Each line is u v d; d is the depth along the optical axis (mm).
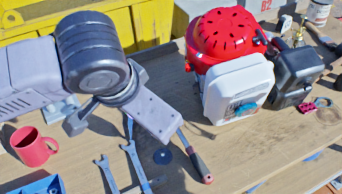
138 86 385
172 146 864
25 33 1713
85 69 273
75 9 1744
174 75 1104
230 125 913
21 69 280
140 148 864
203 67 809
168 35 2203
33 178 807
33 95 298
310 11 1281
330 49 1162
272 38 832
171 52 1209
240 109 790
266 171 791
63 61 286
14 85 276
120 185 780
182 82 1073
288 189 1323
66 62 281
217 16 801
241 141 866
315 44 1207
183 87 1052
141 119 378
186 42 824
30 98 301
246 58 757
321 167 1395
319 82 1038
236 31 773
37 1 2432
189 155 800
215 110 809
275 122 914
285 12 1378
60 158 852
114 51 289
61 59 288
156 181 768
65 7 2328
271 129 895
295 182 1347
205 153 841
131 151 846
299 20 1351
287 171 1391
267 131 890
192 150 804
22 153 780
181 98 1011
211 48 773
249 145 855
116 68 289
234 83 724
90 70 277
